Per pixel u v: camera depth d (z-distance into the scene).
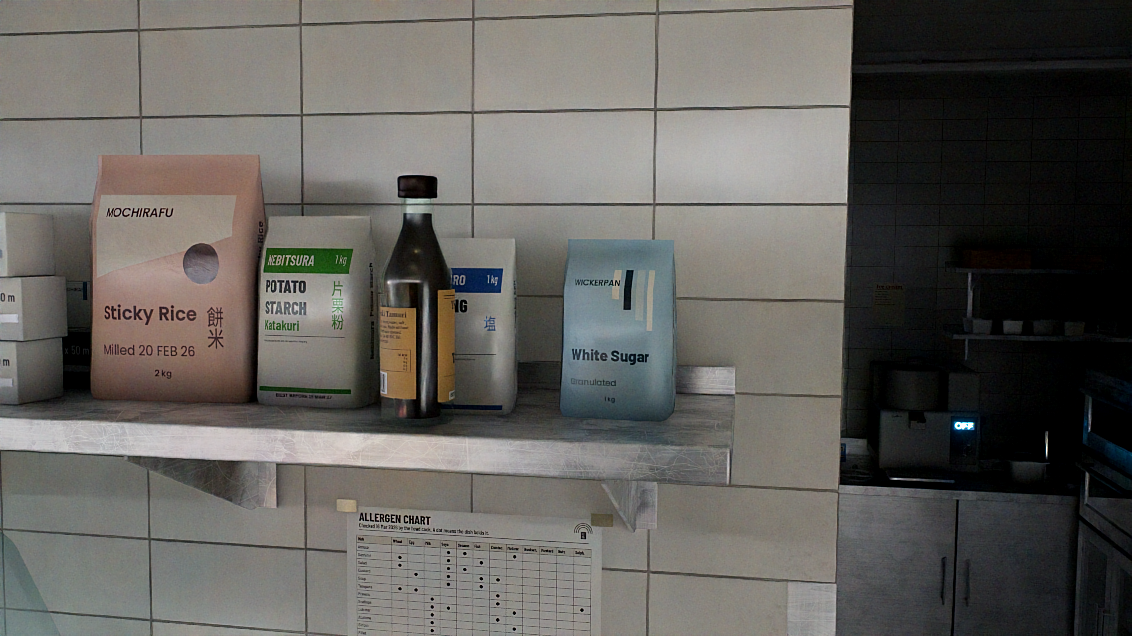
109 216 0.962
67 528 1.215
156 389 0.963
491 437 0.795
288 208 1.135
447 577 1.131
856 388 4.877
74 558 1.216
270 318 0.942
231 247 0.949
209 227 0.948
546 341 1.093
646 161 1.060
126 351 0.964
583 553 1.101
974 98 4.690
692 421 0.879
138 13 1.151
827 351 1.040
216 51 1.138
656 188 1.060
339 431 0.817
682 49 1.045
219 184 0.962
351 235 0.943
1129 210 4.604
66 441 0.861
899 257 4.799
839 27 1.016
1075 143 4.626
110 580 1.209
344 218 0.950
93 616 1.217
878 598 4.260
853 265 4.839
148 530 1.195
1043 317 4.702
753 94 1.036
